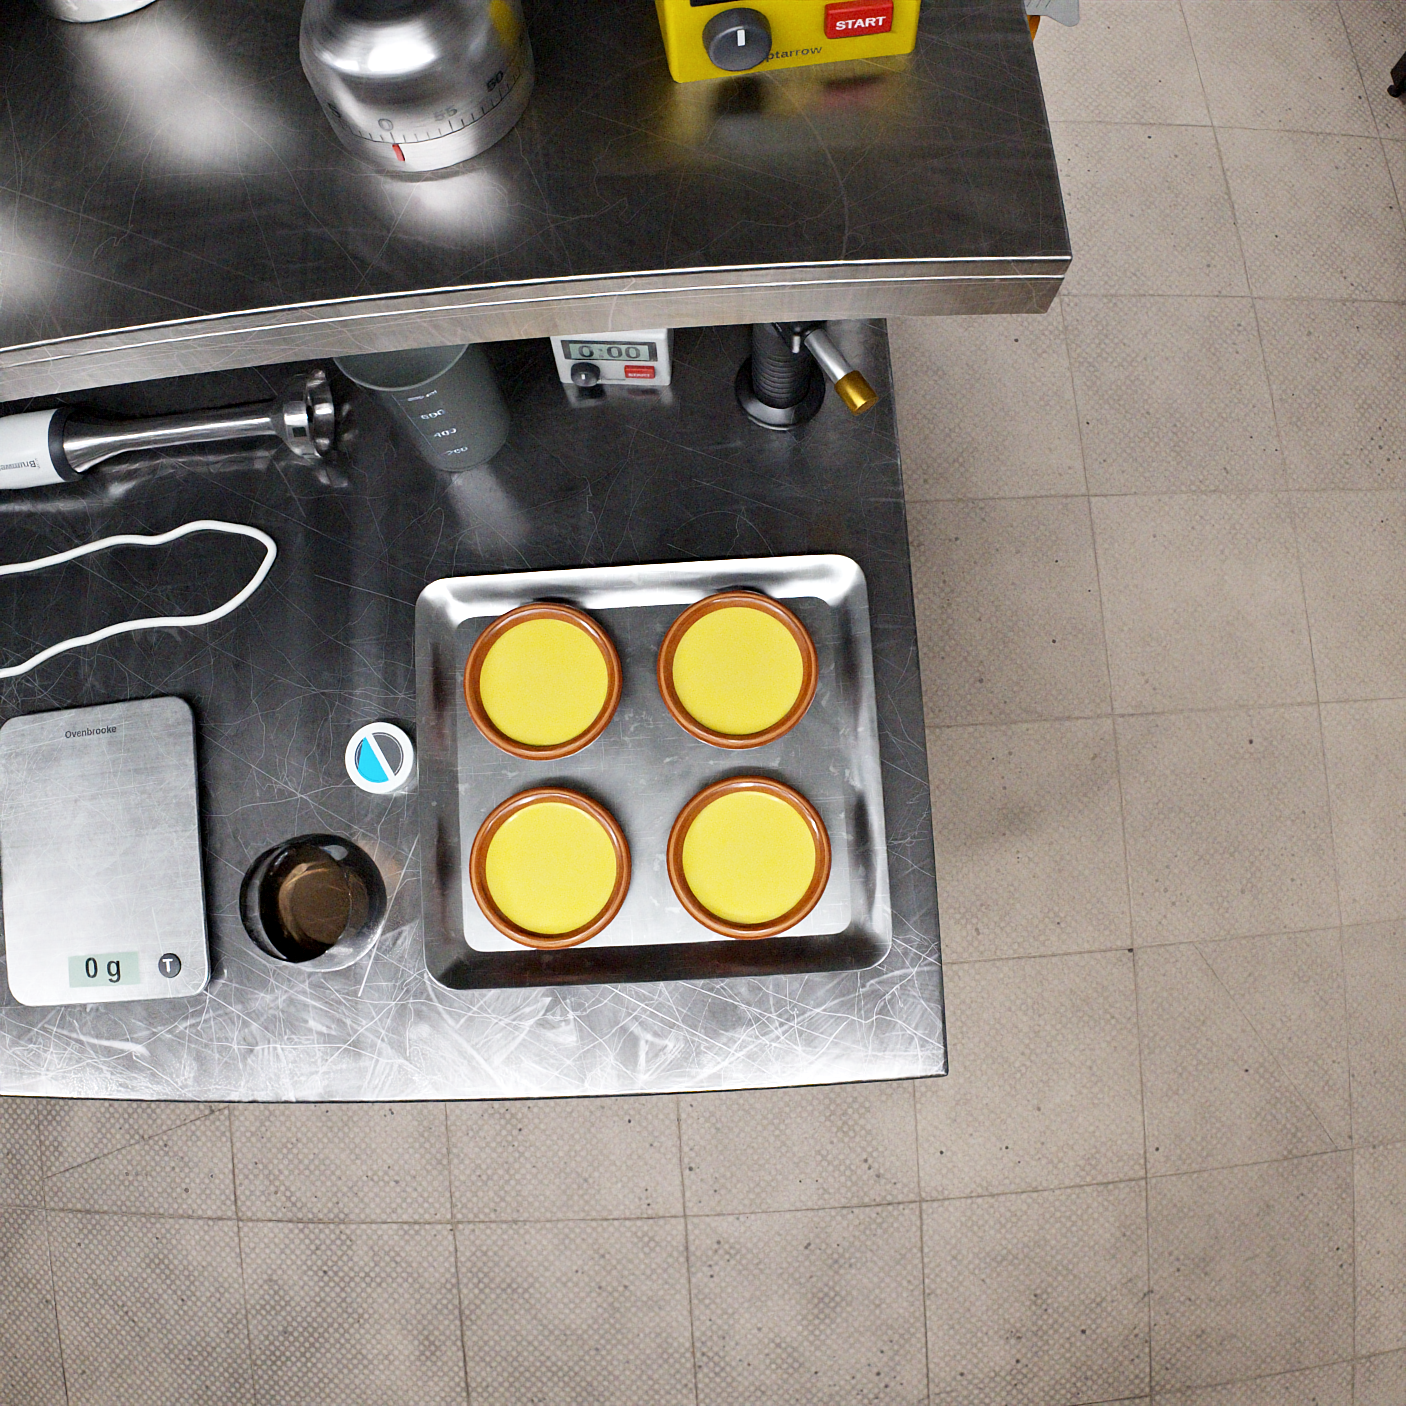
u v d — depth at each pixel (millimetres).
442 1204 1671
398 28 329
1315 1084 1681
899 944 856
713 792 837
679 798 869
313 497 909
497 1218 1667
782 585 887
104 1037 850
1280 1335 1624
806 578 886
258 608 897
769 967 837
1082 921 1722
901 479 907
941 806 1749
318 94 352
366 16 329
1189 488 1816
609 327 412
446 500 907
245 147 387
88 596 900
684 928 855
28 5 401
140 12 398
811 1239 1660
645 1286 1651
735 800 847
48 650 887
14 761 863
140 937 843
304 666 890
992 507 1814
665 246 378
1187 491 1816
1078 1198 1663
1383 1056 1685
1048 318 1860
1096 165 1902
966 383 1844
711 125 385
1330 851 1732
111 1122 1688
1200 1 1958
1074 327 1857
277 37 394
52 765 862
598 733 847
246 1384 1628
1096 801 1747
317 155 385
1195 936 1716
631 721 877
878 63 388
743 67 372
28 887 849
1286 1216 1652
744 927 831
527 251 378
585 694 859
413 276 378
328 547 903
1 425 864
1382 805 1741
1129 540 1805
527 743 854
